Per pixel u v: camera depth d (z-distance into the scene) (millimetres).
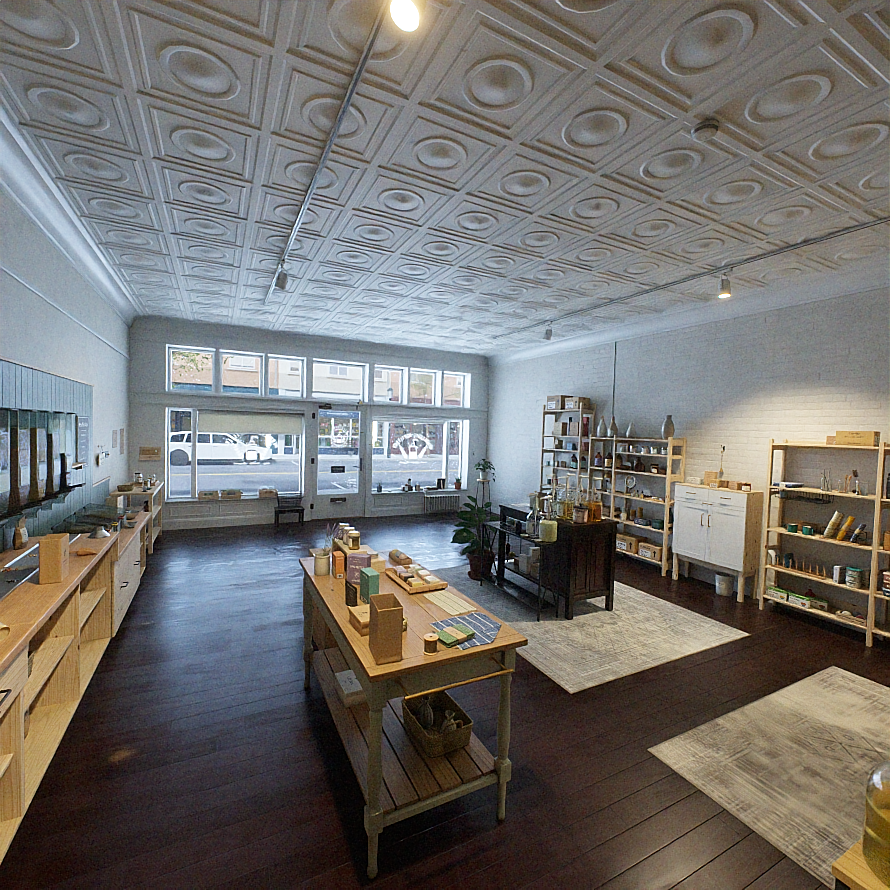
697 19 1661
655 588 5059
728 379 5139
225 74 2005
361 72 1932
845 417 4174
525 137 2364
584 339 7072
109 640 3261
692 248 3705
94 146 2550
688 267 4109
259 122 2320
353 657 1891
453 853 1817
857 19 1644
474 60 1890
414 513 9021
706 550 5020
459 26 1722
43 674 2122
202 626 3770
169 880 1671
